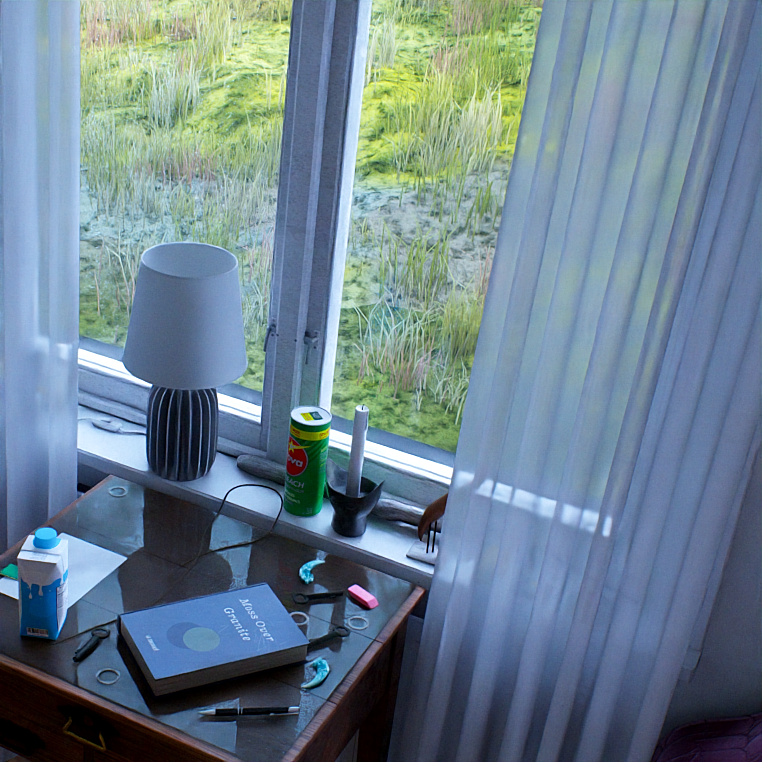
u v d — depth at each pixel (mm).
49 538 1792
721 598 1886
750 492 1804
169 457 2196
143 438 2341
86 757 1812
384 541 2106
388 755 2209
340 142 2001
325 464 2123
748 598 1866
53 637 1828
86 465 2293
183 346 2054
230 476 2248
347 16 1916
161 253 2146
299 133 1992
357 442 2043
